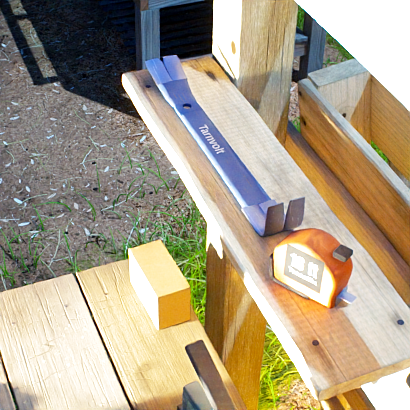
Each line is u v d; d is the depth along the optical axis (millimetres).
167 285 1261
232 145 1072
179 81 1157
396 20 727
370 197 1108
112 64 3483
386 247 1087
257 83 1190
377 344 831
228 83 1180
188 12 3816
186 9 3789
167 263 1296
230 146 1061
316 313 861
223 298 1479
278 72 1192
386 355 820
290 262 860
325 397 797
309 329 844
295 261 854
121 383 1219
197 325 1302
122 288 1357
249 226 958
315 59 3318
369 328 846
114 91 3329
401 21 720
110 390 1203
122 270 1387
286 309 863
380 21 752
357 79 1206
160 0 2872
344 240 944
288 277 875
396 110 1178
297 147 1253
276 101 1225
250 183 1006
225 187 1009
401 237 1058
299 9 3897
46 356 1246
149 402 1190
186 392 1108
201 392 1106
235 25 1126
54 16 3796
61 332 1283
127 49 3576
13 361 1236
